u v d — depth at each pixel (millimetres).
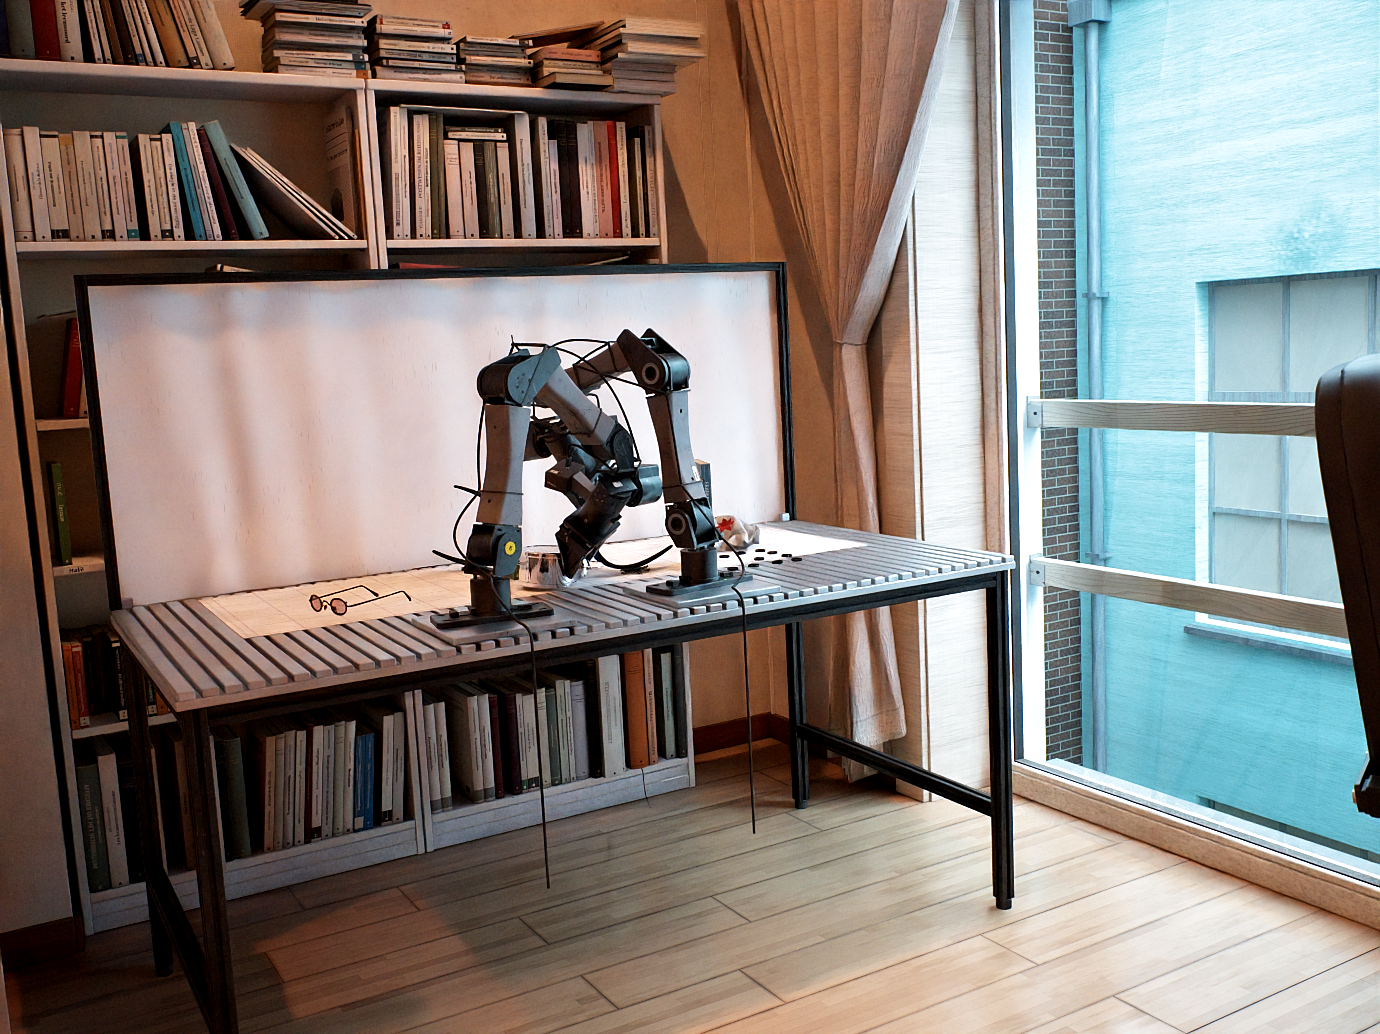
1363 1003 2200
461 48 2985
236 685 1831
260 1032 2291
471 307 2759
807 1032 2199
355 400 2655
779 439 3163
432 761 3072
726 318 3069
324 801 2951
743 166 3632
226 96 2875
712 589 2283
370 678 1926
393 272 2641
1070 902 2640
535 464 2862
